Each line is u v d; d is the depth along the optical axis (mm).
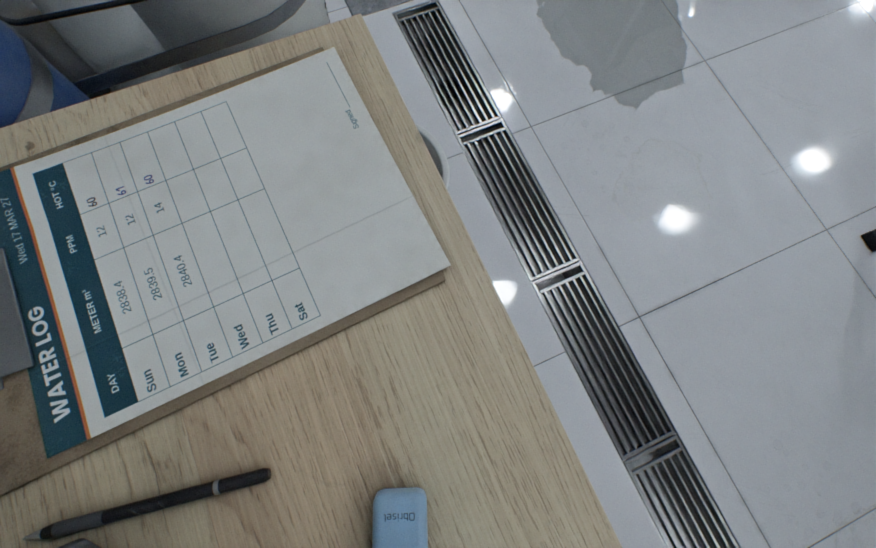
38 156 319
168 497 257
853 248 1174
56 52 1029
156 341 285
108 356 281
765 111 1287
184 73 346
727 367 1075
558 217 1173
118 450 270
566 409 1036
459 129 1241
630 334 1090
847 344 1101
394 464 272
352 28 364
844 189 1223
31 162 315
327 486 268
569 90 1285
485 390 287
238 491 266
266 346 287
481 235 1151
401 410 281
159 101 339
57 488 263
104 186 314
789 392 1063
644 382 1062
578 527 266
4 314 283
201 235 306
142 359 282
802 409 1053
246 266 301
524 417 283
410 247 307
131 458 269
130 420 272
